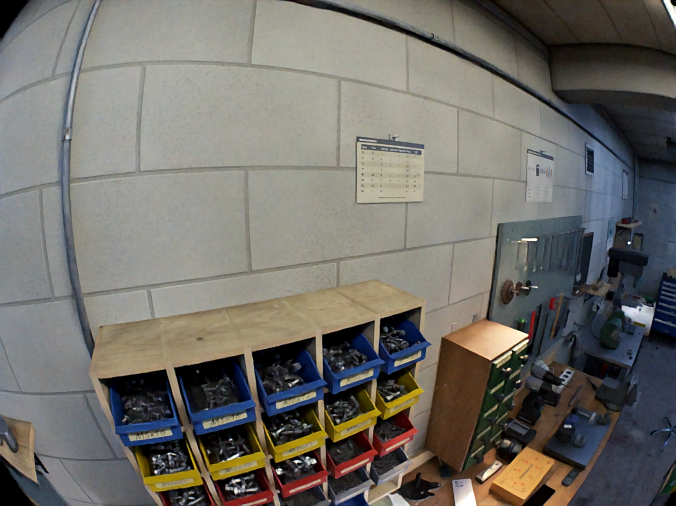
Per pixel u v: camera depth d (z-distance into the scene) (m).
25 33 0.183
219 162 0.545
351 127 0.679
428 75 0.773
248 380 0.468
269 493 0.491
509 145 1.035
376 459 0.741
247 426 0.529
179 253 0.534
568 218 1.417
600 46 0.903
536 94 1.077
